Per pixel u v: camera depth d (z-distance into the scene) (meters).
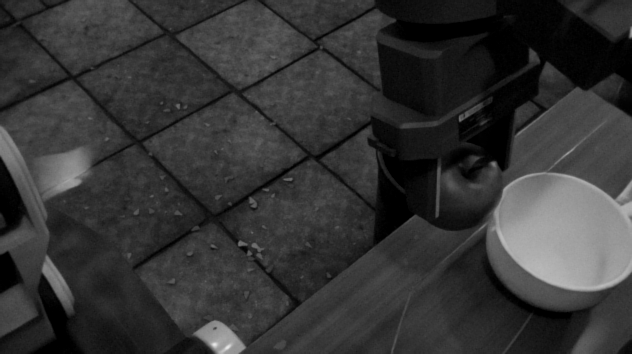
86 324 1.182
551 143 0.711
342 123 1.771
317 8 2.069
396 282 0.591
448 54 0.369
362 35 2.004
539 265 0.604
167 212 1.553
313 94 1.831
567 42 0.299
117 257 1.271
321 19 2.037
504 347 0.560
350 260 1.507
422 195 0.434
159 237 1.509
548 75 1.950
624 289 0.604
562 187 0.598
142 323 1.191
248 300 1.426
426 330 0.564
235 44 1.937
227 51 1.916
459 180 0.442
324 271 1.484
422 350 0.553
